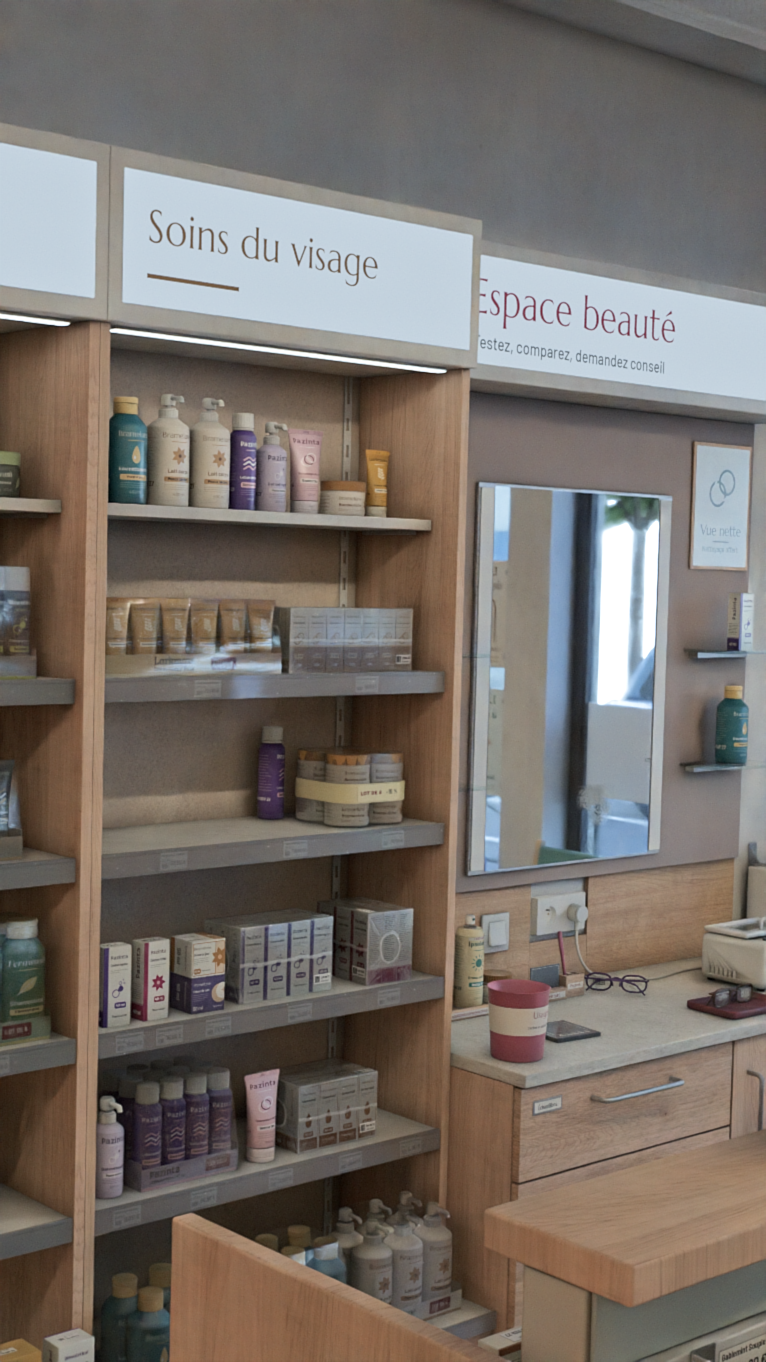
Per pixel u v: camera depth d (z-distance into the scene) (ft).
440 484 11.109
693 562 13.879
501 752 12.638
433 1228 10.943
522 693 12.738
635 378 12.489
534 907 13.070
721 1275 3.793
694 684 14.007
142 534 10.634
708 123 13.839
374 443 11.547
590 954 13.475
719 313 13.026
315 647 10.617
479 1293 11.080
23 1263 9.898
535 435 12.722
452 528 11.039
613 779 13.411
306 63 11.332
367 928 10.862
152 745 10.767
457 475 10.999
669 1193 3.865
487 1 12.290
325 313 10.151
